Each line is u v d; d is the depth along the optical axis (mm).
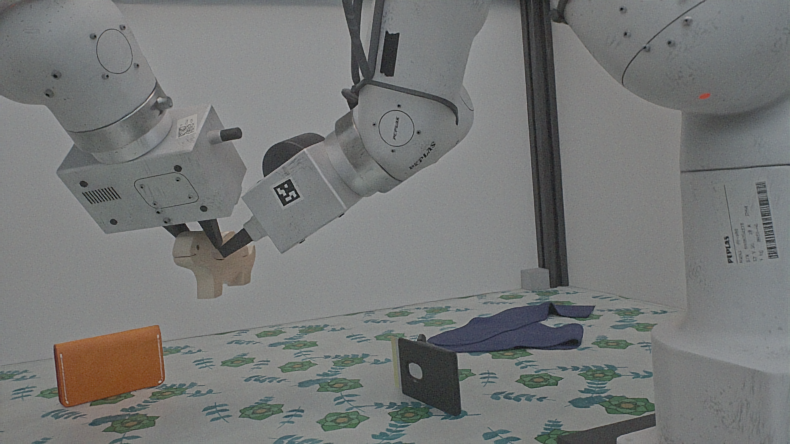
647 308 972
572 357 751
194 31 1018
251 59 1048
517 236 1219
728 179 353
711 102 304
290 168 530
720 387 341
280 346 920
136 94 472
